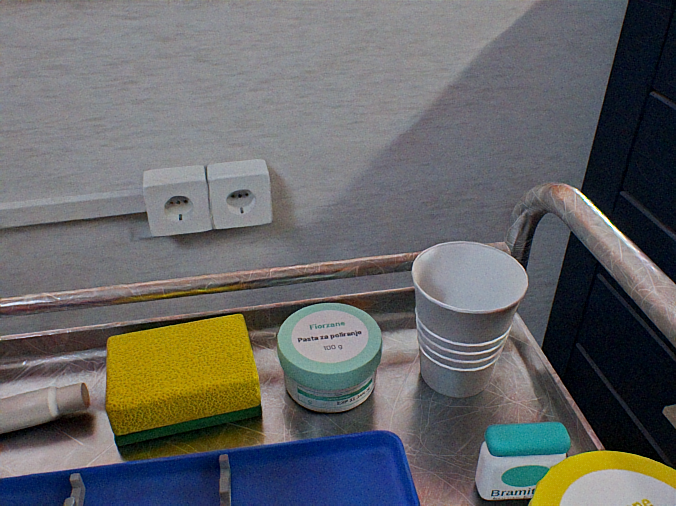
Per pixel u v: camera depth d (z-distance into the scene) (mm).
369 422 400
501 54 884
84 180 850
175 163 865
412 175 963
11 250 883
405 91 883
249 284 432
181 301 998
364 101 877
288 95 847
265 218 898
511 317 380
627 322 932
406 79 873
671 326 292
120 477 356
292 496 352
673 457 870
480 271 419
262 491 355
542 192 401
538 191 407
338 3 794
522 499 356
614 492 252
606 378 1012
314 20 800
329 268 440
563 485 254
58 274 921
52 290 934
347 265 442
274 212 945
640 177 862
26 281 916
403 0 811
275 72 826
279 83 835
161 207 851
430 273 416
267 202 884
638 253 327
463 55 872
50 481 350
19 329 959
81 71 771
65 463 374
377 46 837
